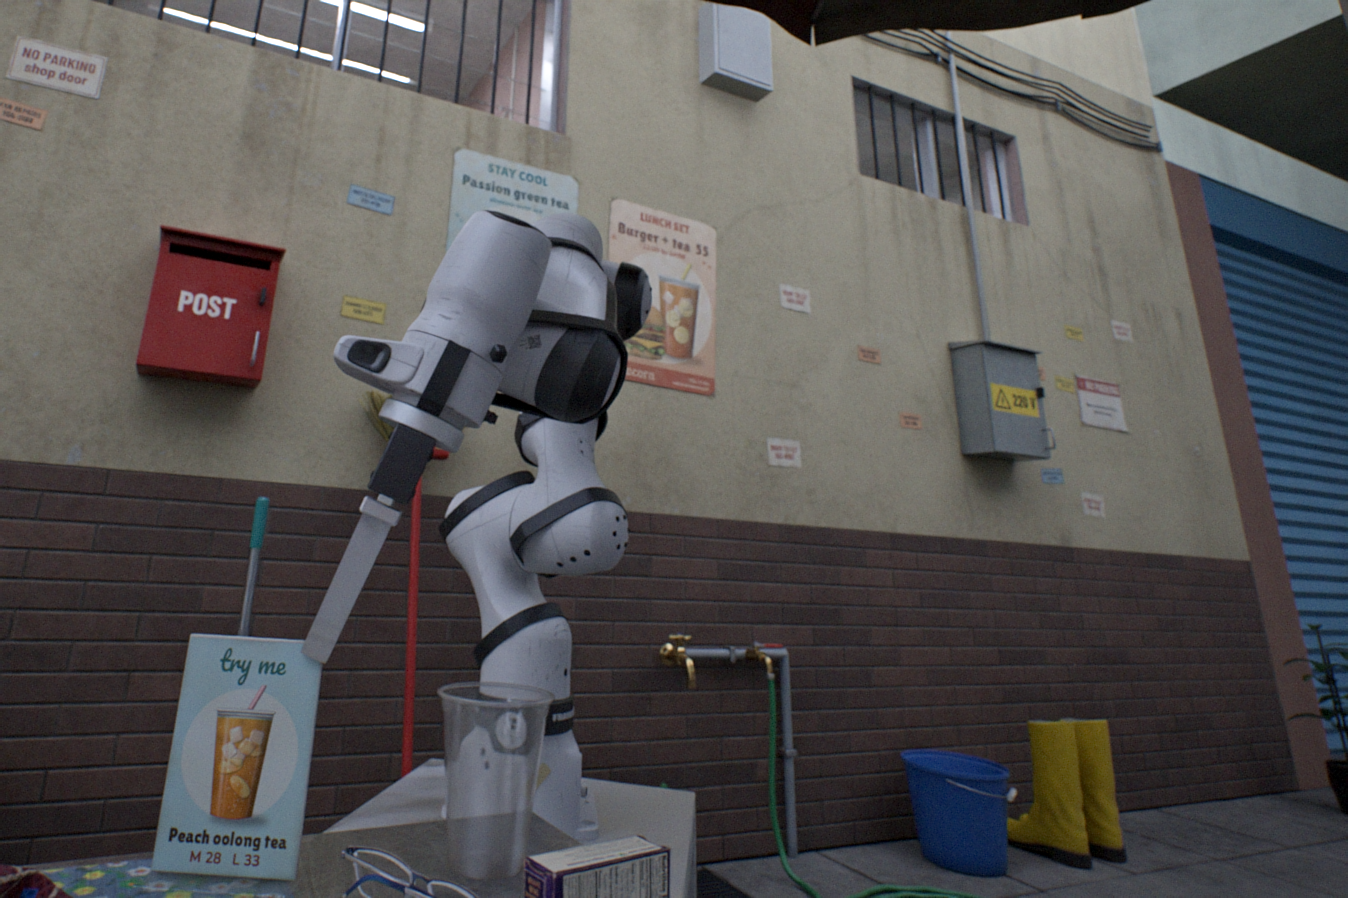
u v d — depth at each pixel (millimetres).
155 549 1756
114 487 1753
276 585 1839
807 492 2564
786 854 2229
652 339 2462
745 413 2542
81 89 1943
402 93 2320
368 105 2263
